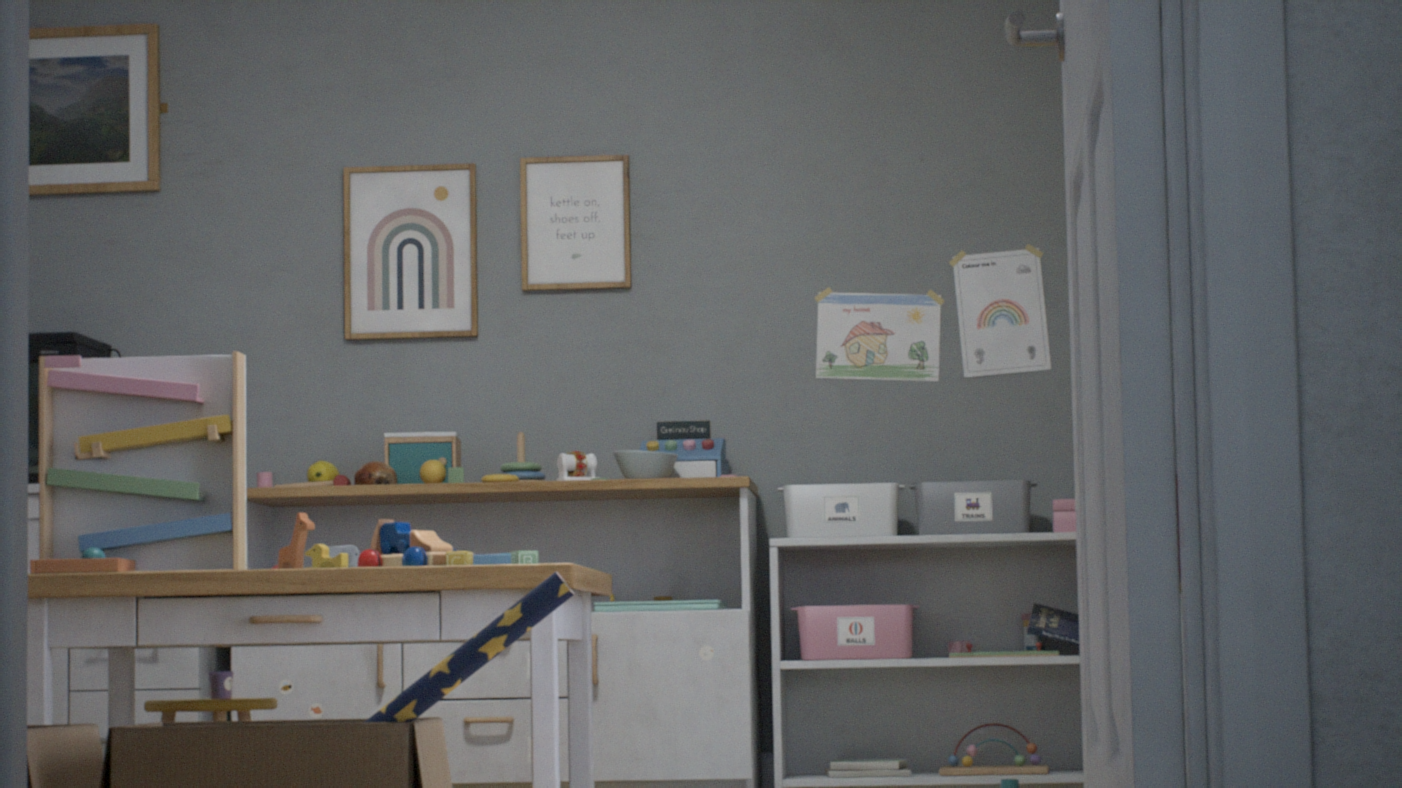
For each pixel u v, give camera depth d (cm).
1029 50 711.6
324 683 668.1
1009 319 705.8
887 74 713.7
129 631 505.9
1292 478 209.2
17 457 223.6
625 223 713.0
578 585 503.9
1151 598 223.5
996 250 707.8
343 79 723.8
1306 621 208.3
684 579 703.2
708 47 717.6
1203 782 213.6
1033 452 702.7
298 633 503.7
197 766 364.5
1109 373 247.0
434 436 690.9
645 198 715.4
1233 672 208.7
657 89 717.6
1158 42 227.3
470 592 502.1
